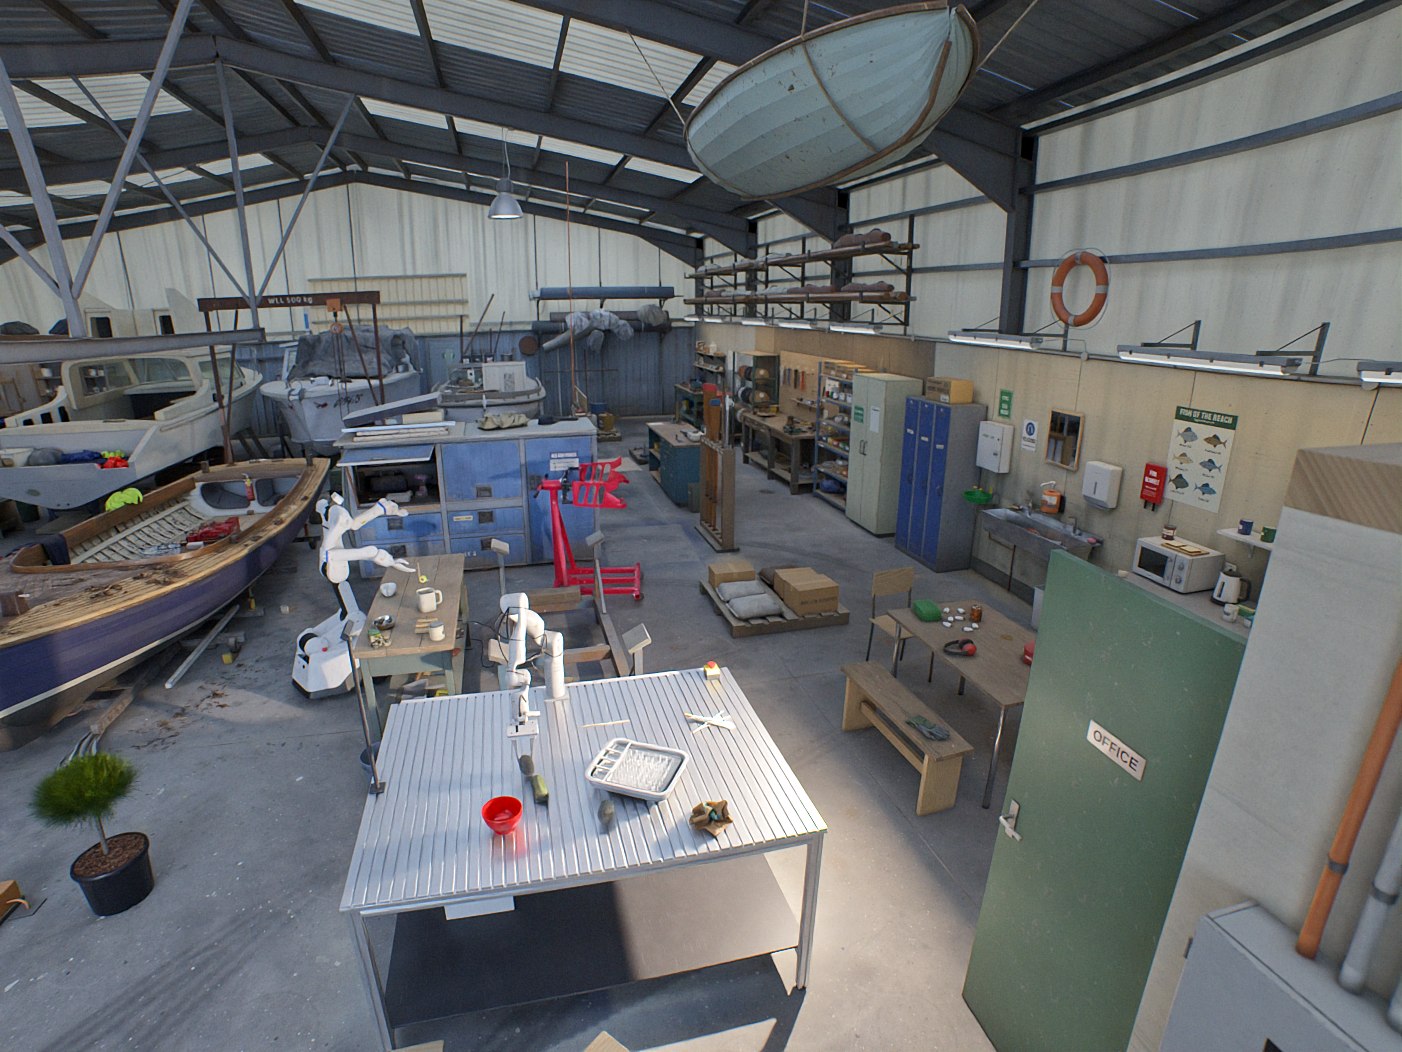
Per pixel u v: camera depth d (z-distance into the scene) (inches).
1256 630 50.59
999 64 211.03
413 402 275.78
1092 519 229.99
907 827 149.10
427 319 645.14
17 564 198.61
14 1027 104.72
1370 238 146.97
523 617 117.83
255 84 366.69
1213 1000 49.85
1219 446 181.47
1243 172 176.04
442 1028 103.72
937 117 129.17
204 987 109.27
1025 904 92.23
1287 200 166.28
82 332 189.92
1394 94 142.94
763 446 542.66
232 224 580.29
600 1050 73.52
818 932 122.65
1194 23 168.72
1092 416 226.07
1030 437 257.00
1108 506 217.95
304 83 311.30
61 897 126.77
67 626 157.09
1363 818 43.44
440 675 196.42
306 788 159.32
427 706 131.48
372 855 93.42
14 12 272.86
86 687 169.71
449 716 128.38
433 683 192.03
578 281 673.15
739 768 114.74
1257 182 172.90
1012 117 235.56
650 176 474.22
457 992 100.46
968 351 289.00
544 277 663.72
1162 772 69.21
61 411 396.32
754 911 116.74
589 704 134.29
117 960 114.07
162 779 160.17
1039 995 89.61
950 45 104.30
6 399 563.63
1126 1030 75.07
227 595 209.58
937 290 320.60
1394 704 41.05
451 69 311.58
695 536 345.70
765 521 369.54
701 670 146.58
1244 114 174.86
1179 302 198.21
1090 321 223.41
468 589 280.43
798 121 130.56
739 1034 103.62
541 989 101.49
